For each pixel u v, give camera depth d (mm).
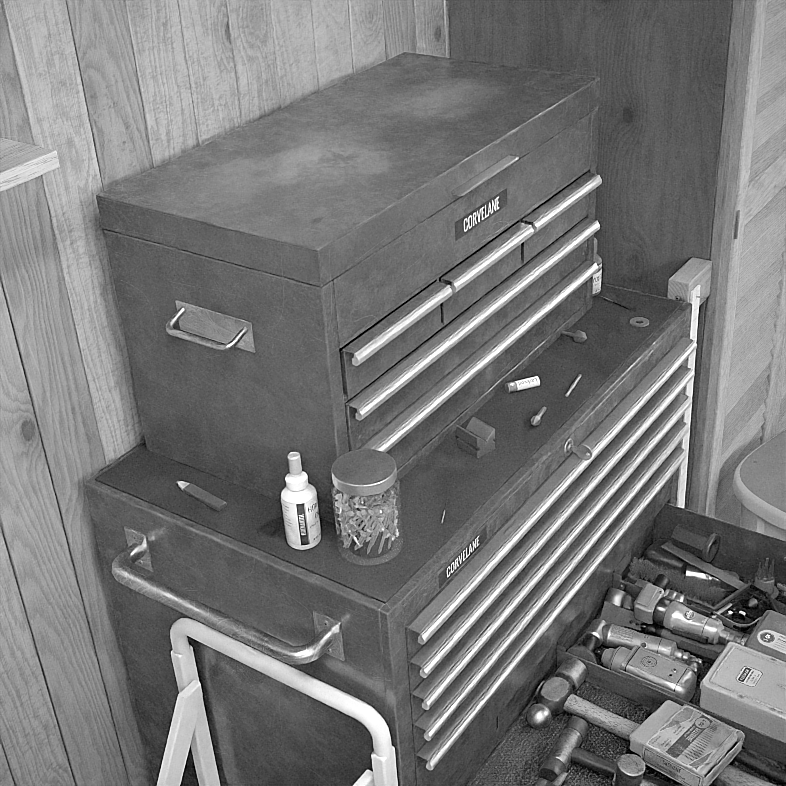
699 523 2040
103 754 1796
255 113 1706
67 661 1678
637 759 1618
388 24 1914
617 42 1888
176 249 1392
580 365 1748
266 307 1346
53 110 1412
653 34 1848
